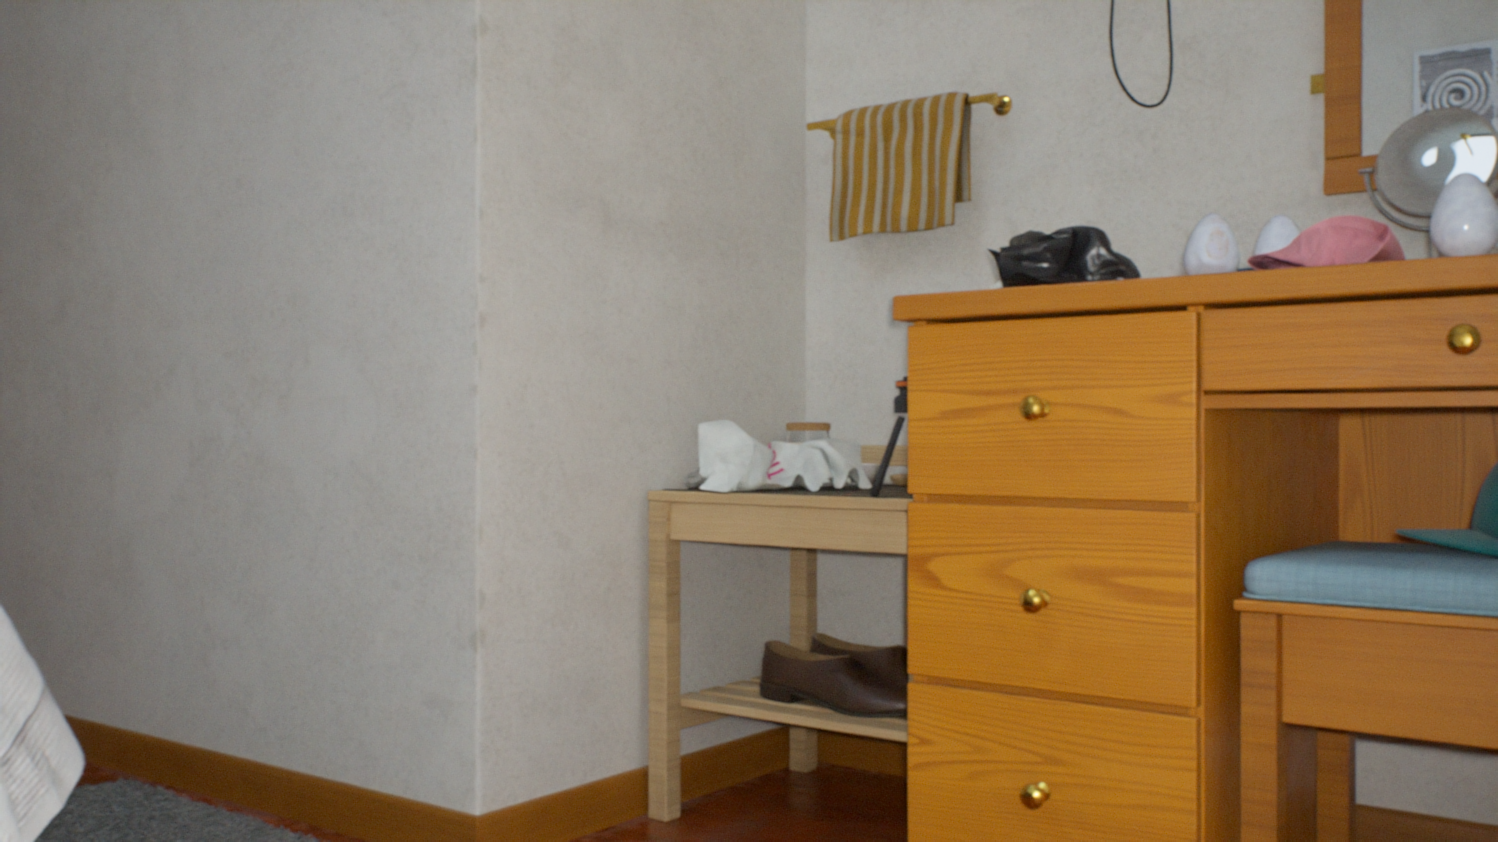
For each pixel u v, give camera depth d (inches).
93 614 97.17
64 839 75.58
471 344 73.53
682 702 83.09
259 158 85.17
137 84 93.67
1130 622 57.95
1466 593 51.63
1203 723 56.82
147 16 92.90
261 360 85.05
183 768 89.25
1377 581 53.49
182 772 89.32
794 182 96.70
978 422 62.23
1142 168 83.01
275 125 84.17
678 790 82.44
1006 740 61.39
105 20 96.17
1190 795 56.42
